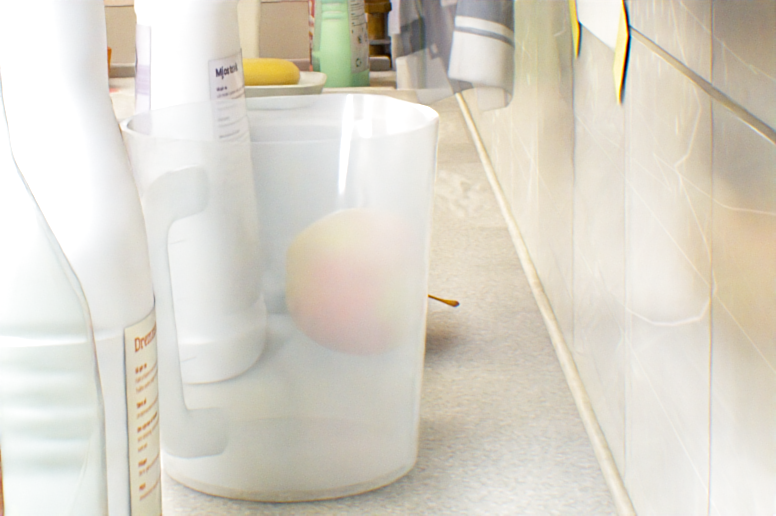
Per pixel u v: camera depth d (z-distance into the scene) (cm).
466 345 82.0
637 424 59.9
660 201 54.5
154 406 51.2
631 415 61.2
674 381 52.6
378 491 64.4
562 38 79.4
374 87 211.5
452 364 79.2
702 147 47.6
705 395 47.8
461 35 80.2
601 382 68.8
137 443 50.1
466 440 69.4
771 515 40.1
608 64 65.1
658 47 54.2
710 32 46.2
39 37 50.0
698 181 48.3
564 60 78.8
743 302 42.8
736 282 43.6
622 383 63.2
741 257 43.0
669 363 53.4
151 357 50.8
